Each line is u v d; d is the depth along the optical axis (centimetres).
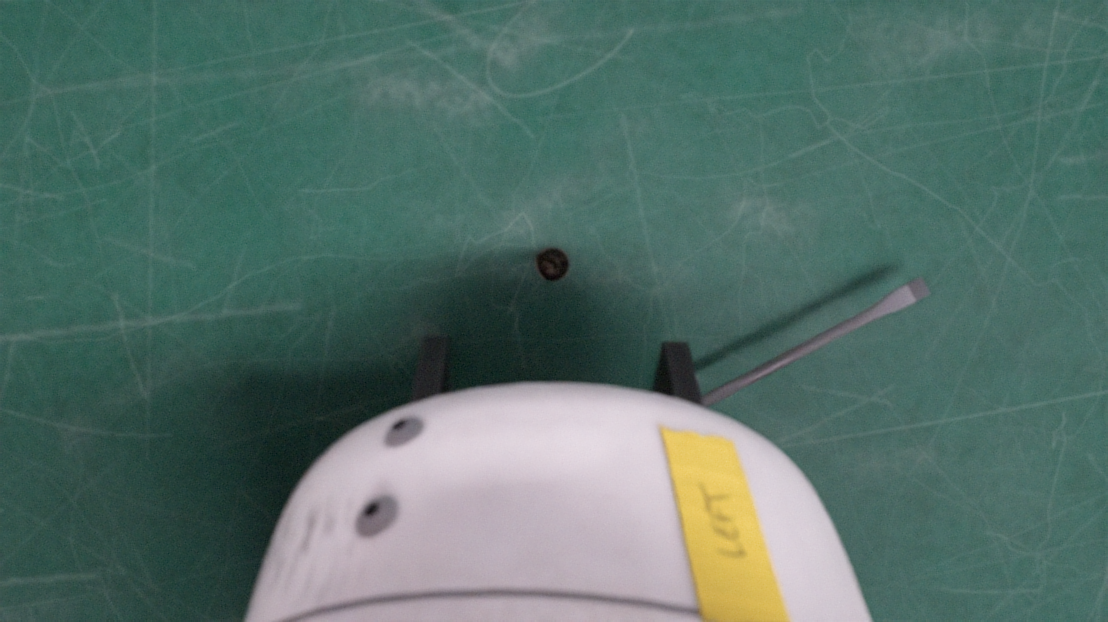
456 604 7.2
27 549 18.6
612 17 16.4
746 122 16.5
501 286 17.2
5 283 18.0
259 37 17.0
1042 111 16.1
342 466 9.4
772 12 16.2
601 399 9.5
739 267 16.8
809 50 16.2
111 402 18.1
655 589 7.3
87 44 17.3
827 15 16.1
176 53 17.1
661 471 8.6
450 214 17.1
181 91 17.2
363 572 7.8
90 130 17.5
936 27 16.0
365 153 17.1
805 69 16.3
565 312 17.2
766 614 7.4
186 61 17.1
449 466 8.6
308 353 17.7
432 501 8.3
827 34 16.2
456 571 7.5
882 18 16.1
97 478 18.3
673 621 7.1
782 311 16.9
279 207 17.4
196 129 17.3
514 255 17.1
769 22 16.2
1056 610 17.1
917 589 17.3
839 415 17.0
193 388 17.9
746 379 15.6
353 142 17.1
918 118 16.2
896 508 17.1
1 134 17.6
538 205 17.0
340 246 17.4
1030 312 16.5
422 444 9.0
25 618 18.8
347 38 16.9
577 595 7.2
